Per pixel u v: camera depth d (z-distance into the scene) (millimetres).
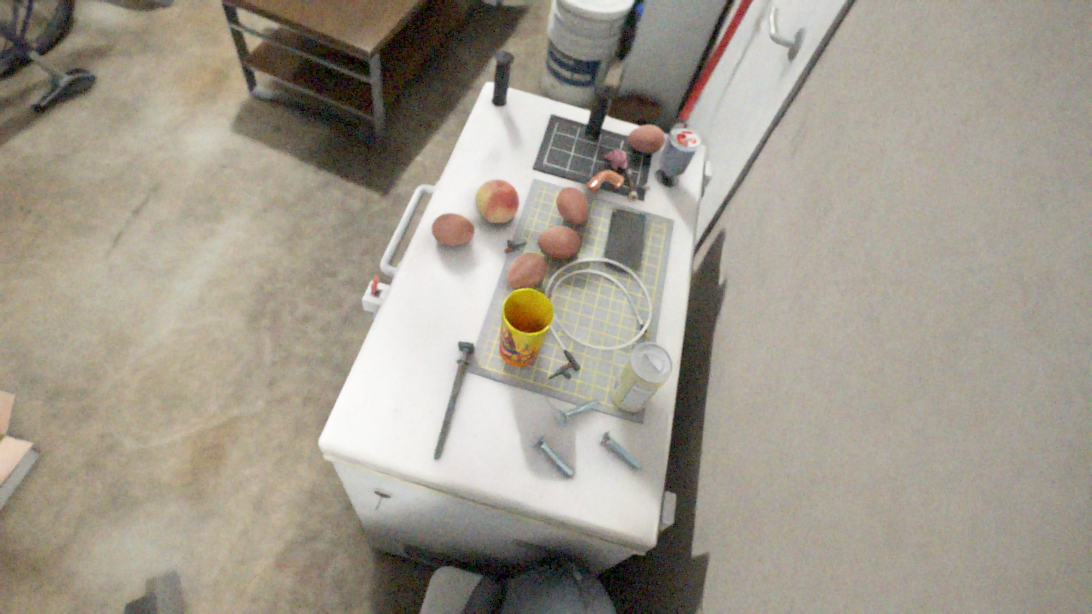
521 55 2804
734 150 1494
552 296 1066
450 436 915
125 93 2322
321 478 1685
